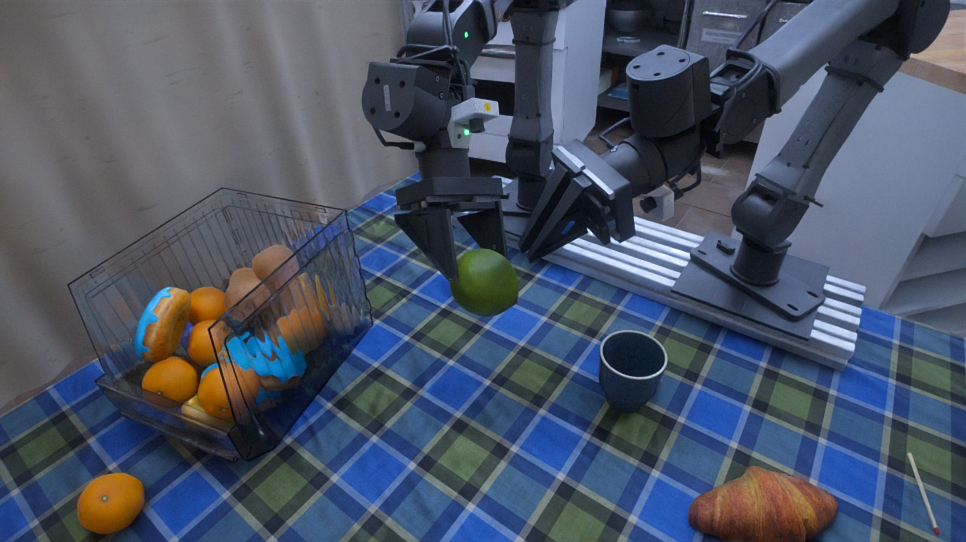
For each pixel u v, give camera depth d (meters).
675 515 0.515
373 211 1.033
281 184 0.907
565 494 0.538
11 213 0.597
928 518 0.498
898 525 0.495
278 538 0.510
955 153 1.062
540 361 0.691
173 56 0.695
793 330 0.656
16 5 0.540
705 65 0.444
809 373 0.655
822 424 0.593
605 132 0.570
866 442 0.571
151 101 0.682
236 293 0.640
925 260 1.296
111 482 0.506
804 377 0.650
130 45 0.640
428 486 0.551
